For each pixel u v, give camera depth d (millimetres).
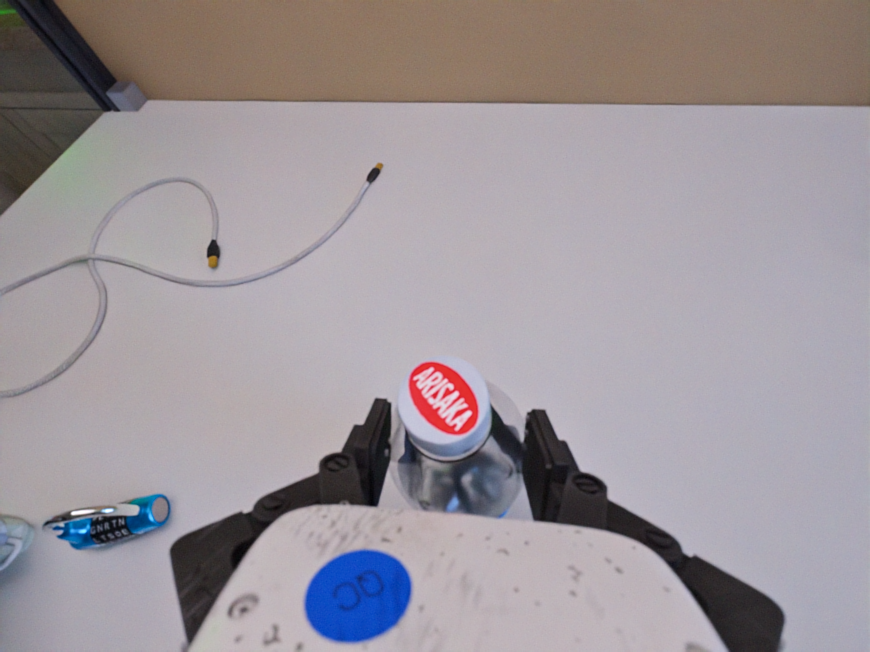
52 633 313
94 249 537
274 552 86
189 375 415
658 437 318
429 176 514
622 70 494
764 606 93
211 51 616
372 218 491
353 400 373
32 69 905
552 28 474
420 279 432
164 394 408
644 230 420
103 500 361
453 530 93
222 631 69
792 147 447
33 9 588
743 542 276
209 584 94
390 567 81
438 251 448
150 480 364
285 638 67
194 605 89
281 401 384
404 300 422
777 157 443
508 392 355
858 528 270
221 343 430
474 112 567
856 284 356
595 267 406
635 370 347
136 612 311
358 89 608
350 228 488
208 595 92
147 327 457
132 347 445
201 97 699
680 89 496
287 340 419
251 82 646
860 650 241
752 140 461
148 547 334
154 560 328
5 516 367
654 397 334
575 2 447
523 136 525
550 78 524
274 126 627
